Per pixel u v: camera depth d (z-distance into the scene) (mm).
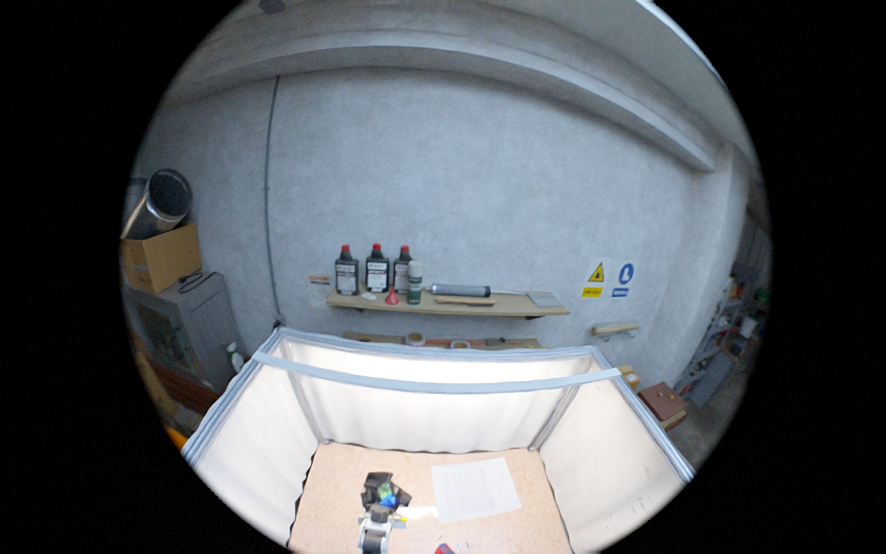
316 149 999
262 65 663
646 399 1144
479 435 1004
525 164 1123
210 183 945
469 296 1223
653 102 812
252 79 770
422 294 1187
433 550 504
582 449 709
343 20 611
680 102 754
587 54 713
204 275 1000
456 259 1252
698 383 1734
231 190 987
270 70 734
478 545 532
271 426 581
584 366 831
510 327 1429
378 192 1106
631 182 1196
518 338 1466
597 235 1288
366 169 1064
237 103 826
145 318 732
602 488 508
